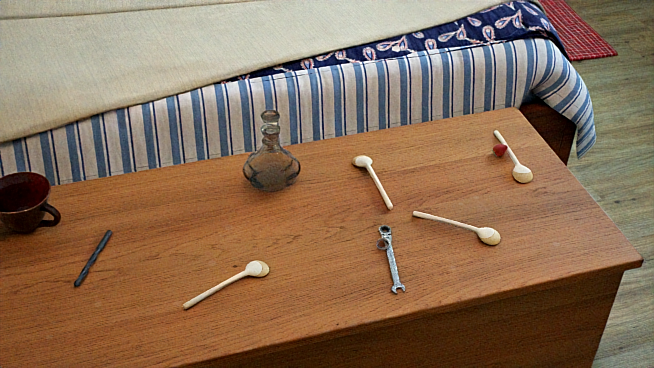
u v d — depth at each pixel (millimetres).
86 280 1400
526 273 1430
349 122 1786
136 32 1819
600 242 1492
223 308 1358
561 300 1503
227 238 1483
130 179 1601
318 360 1401
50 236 1478
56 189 1575
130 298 1371
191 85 1684
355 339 1396
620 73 2781
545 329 1545
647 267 2097
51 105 1617
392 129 1738
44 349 1289
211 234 1490
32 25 1832
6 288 1383
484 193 1588
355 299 1378
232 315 1347
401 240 1486
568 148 2017
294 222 1517
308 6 1922
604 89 2707
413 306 1369
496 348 1536
